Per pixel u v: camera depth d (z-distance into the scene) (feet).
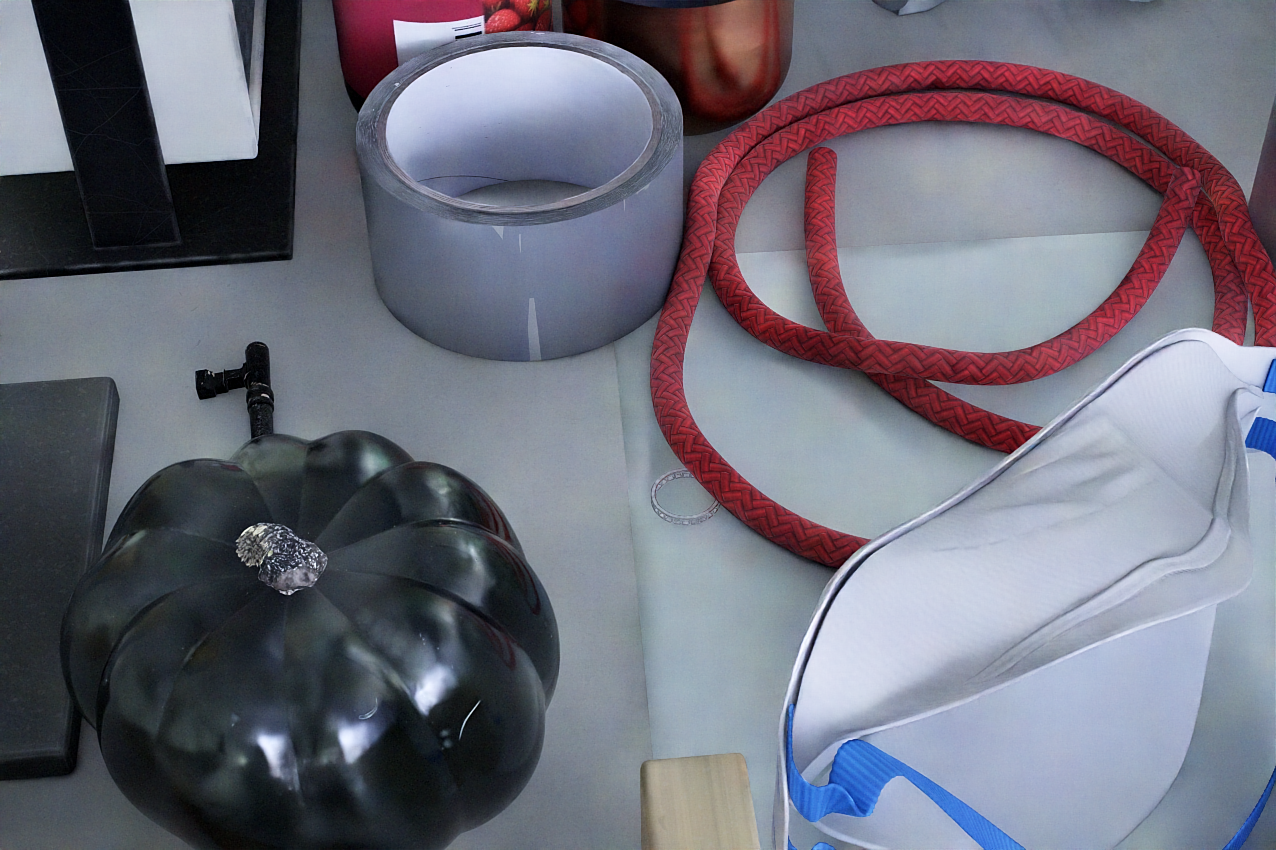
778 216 2.237
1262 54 2.442
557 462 1.975
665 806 1.358
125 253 2.186
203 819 1.493
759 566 1.876
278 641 1.482
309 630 1.482
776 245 2.202
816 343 2.014
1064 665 1.771
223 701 1.451
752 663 1.796
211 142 2.136
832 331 2.072
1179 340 1.624
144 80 2.050
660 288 2.109
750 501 1.881
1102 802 1.679
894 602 1.457
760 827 1.676
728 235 2.167
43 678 1.746
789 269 2.172
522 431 2.006
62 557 1.844
